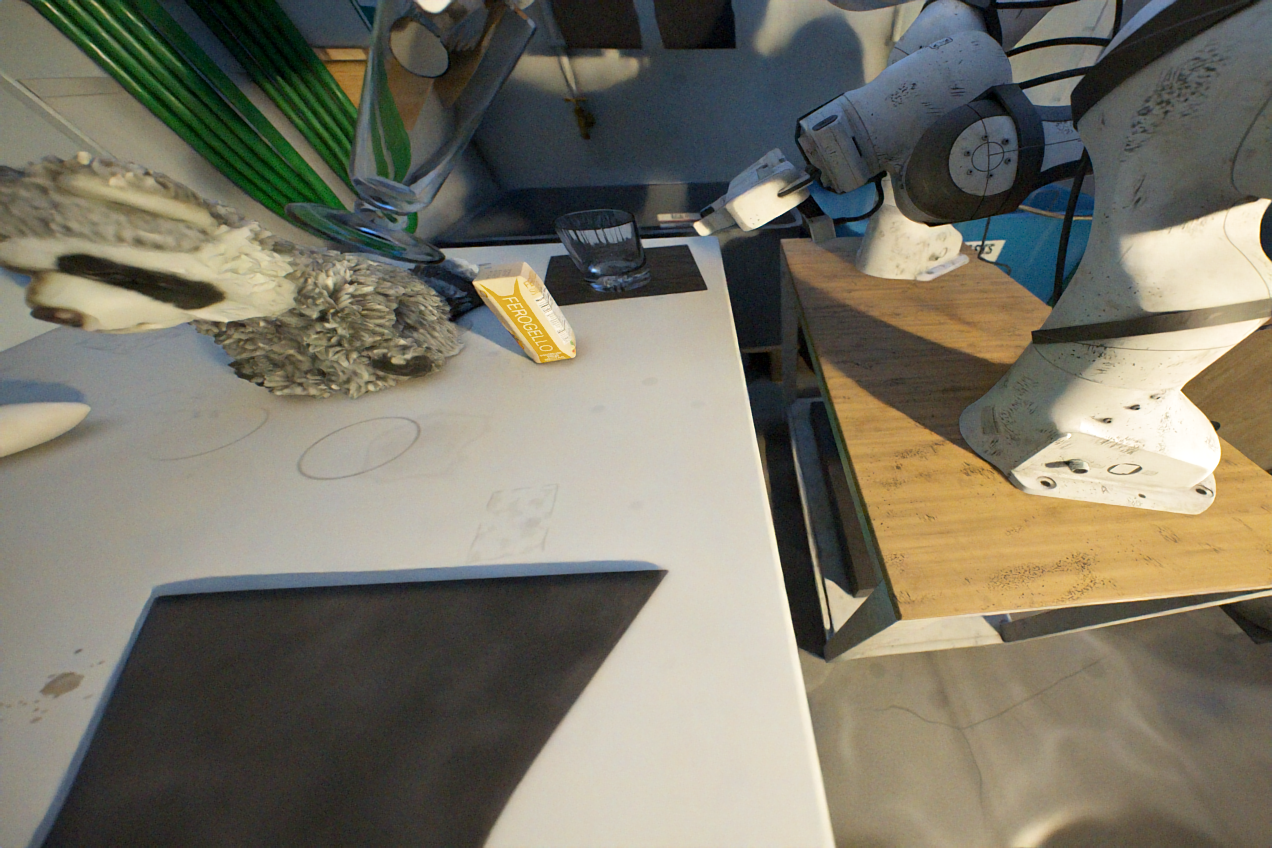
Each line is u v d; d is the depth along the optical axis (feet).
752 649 0.639
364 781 0.508
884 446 1.362
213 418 1.051
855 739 2.596
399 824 0.479
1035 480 1.216
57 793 0.515
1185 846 2.242
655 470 0.917
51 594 0.706
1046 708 2.718
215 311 0.816
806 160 1.343
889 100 1.173
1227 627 3.103
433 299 1.253
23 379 1.179
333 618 0.655
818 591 2.913
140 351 1.292
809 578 3.399
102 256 0.690
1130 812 2.343
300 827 0.478
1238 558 1.056
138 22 1.512
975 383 1.625
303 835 0.473
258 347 1.005
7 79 1.406
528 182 4.628
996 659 2.940
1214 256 0.766
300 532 0.798
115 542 0.782
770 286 4.096
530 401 1.101
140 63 1.604
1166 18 0.627
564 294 1.594
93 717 0.574
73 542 0.782
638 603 0.681
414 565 0.745
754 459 0.941
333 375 1.072
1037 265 4.351
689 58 3.931
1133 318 0.824
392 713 0.560
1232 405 3.015
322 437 0.998
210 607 0.668
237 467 0.925
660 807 0.504
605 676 0.611
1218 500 1.195
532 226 4.814
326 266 0.962
